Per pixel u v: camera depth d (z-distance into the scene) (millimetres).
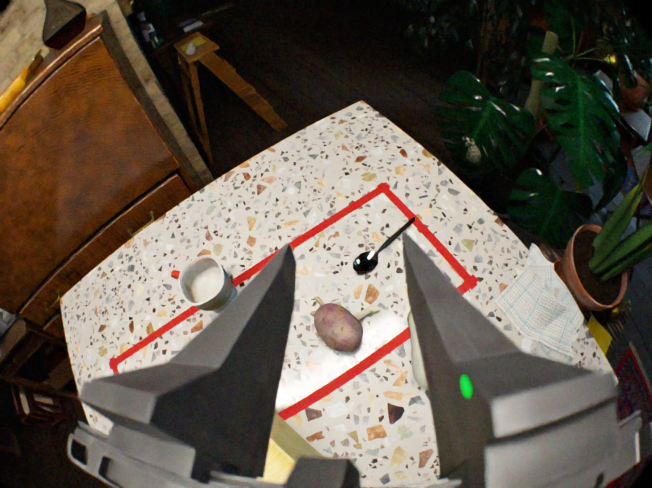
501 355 55
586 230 839
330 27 2661
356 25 2629
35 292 727
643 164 778
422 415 475
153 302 648
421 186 684
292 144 798
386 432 472
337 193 706
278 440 379
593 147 536
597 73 1017
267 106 1755
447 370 63
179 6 3444
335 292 603
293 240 667
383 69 2163
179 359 73
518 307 526
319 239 659
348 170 732
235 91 1553
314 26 2720
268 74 2331
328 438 481
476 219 628
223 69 1404
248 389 81
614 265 627
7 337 734
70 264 762
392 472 434
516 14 774
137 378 57
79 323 650
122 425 59
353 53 2332
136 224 844
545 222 1020
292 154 781
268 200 725
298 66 2327
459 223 630
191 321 615
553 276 538
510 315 523
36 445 1132
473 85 878
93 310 662
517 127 850
